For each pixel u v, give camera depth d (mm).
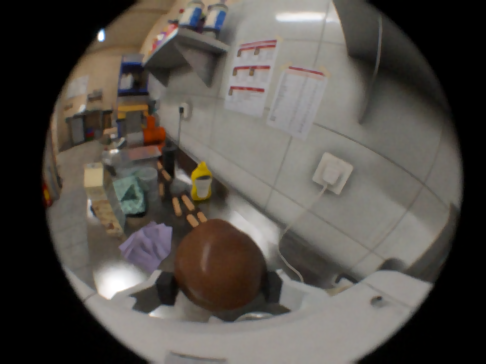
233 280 51
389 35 65
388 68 162
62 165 1037
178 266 64
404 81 147
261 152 479
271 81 379
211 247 58
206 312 246
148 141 754
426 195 171
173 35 274
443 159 117
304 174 398
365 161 278
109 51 1375
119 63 1935
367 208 294
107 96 2225
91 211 320
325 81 283
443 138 105
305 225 434
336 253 377
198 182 558
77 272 328
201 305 62
